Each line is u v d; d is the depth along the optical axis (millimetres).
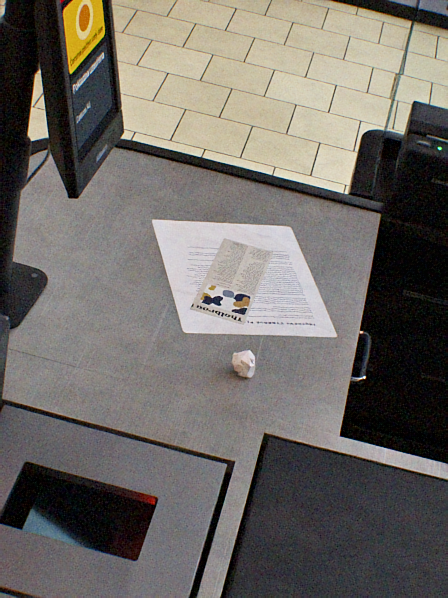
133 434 1696
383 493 1686
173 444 1693
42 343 1811
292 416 1779
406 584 1562
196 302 1948
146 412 1734
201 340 1879
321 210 2223
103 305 1905
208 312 1934
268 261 2068
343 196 2267
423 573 1581
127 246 2037
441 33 5186
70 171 1653
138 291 1947
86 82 1678
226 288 1989
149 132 4117
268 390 1815
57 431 1675
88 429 1688
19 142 1744
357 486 1689
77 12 1629
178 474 1650
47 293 1905
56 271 1952
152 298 1939
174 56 4585
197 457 1682
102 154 1743
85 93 1677
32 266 1952
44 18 1566
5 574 1468
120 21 4746
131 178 2200
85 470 1627
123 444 1677
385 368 2567
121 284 1954
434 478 1732
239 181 2253
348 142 4294
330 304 2006
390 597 1541
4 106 1696
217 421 1744
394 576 1570
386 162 2467
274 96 4468
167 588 1494
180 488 1631
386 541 1616
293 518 1622
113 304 1911
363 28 5081
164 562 1526
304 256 2100
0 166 1749
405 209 2293
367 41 4985
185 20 4848
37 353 1792
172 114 4238
